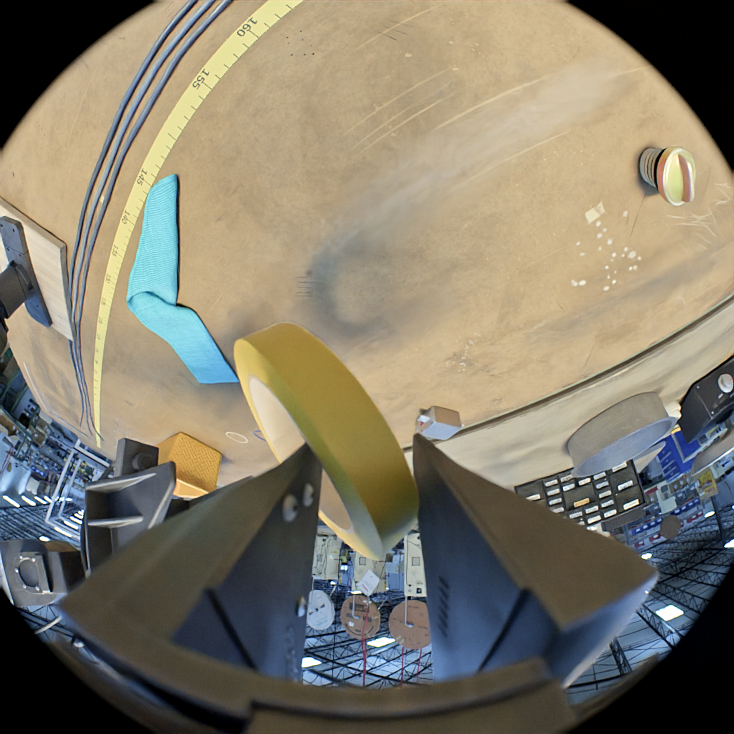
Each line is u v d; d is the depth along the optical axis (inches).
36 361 13.98
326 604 102.03
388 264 8.43
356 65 3.78
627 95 2.32
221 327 10.81
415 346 11.28
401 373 12.68
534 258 7.61
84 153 4.03
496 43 2.72
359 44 3.29
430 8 2.25
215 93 4.00
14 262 5.45
